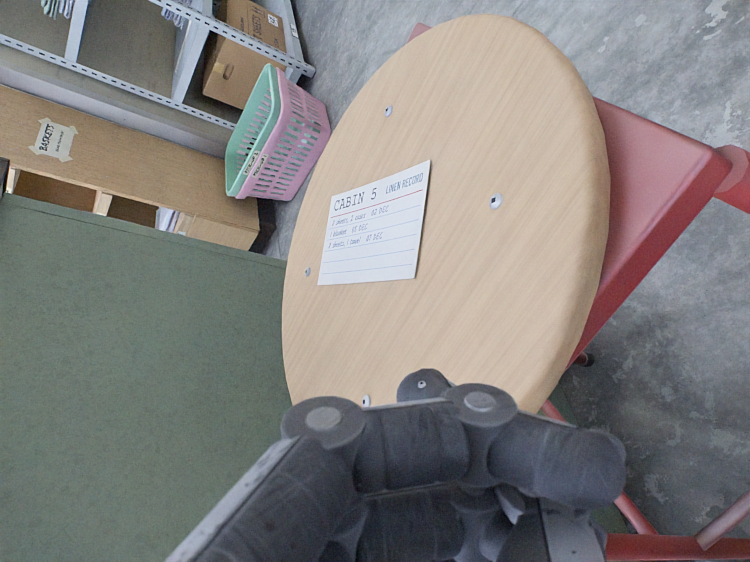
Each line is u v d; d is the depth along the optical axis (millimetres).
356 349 338
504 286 239
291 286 450
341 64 2070
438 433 100
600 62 990
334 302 377
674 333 772
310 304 410
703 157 194
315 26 2431
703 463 705
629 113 225
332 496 87
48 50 2082
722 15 810
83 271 527
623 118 226
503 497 108
